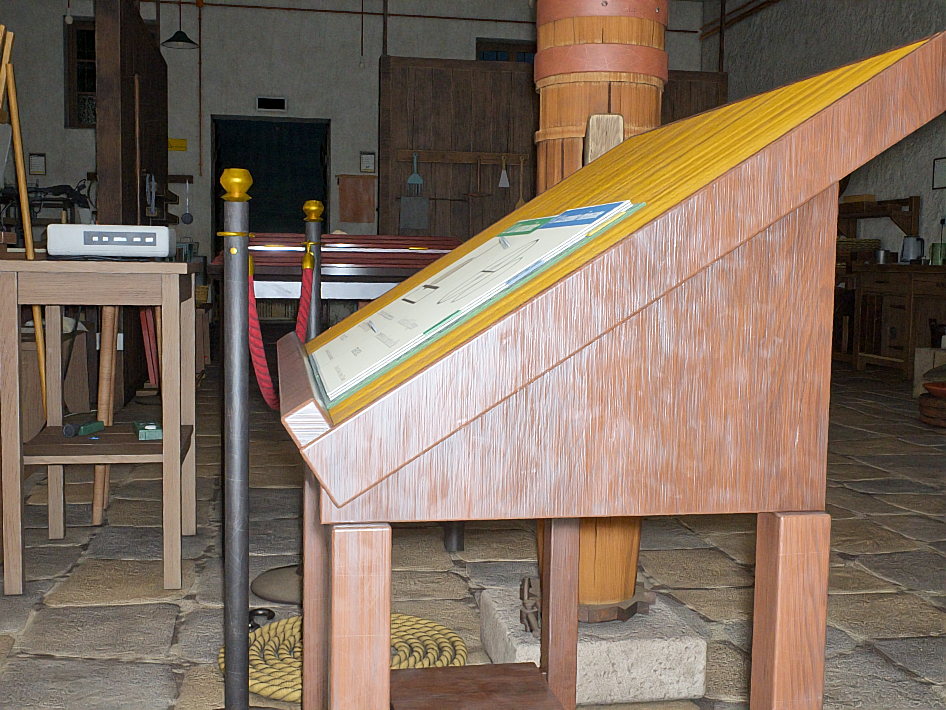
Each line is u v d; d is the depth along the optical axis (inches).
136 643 89.29
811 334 34.19
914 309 306.75
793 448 34.40
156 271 100.37
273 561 114.05
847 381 302.89
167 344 101.85
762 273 33.73
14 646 88.66
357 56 487.48
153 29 482.29
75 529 126.32
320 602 60.04
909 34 347.27
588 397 33.07
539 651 76.81
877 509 143.49
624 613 79.88
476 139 306.27
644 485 33.62
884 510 142.96
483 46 508.91
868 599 104.55
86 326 211.02
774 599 34.46
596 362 33.02
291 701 77.69
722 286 33.53
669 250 32.35
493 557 117.09
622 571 81.26
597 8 76.32
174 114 475.70
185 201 479.49
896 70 33.15
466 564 114.77
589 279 31.99
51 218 452.65
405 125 302.45
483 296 35.92
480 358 31.61
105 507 136.25
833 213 33.98
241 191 66.60
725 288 33.55
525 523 132.92
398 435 31.37
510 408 32.66
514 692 58.31
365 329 47.95
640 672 78.24
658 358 33.36
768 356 33.99
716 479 34.03
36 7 462.24
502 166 308.21
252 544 120.78
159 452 105.19
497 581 108.24
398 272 114.18
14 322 99.30
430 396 31.44
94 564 111.93
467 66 304.05
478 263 46.33
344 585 31.78
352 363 38.52
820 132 32.89
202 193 480.50
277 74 481.97
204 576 108.34
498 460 32.73
